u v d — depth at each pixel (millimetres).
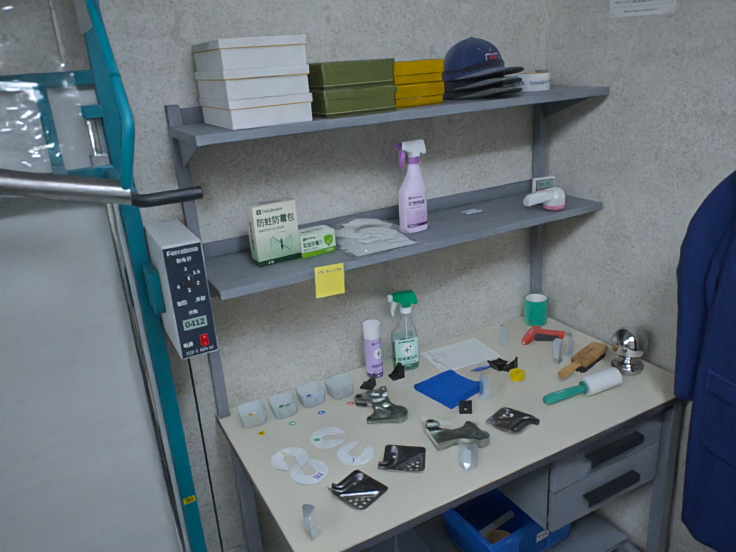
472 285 2081
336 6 1598
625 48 1701
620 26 1700
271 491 1400
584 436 1516
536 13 1909
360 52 1664
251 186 1617
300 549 1228
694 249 1404
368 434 1586
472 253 2043
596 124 1845
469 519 2144
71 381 1437
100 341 1445
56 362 1410
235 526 1878
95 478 1528
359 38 1652
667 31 1581
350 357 1917
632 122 1732
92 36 1248
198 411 1570
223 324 1682
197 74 1419
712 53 1491
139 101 1432
